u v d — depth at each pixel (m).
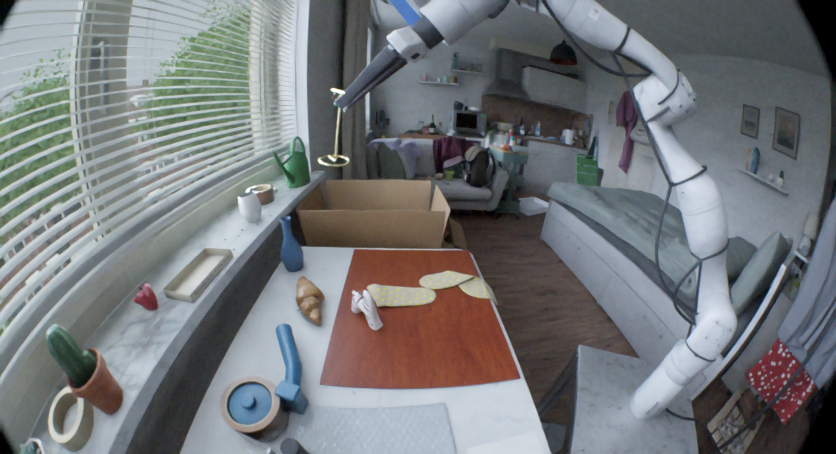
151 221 0.333
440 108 3.792
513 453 0.262
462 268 0.704
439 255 0.763
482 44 3.310
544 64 3.408
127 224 0.276
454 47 3.345
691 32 0.832
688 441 0.196
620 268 1.317
